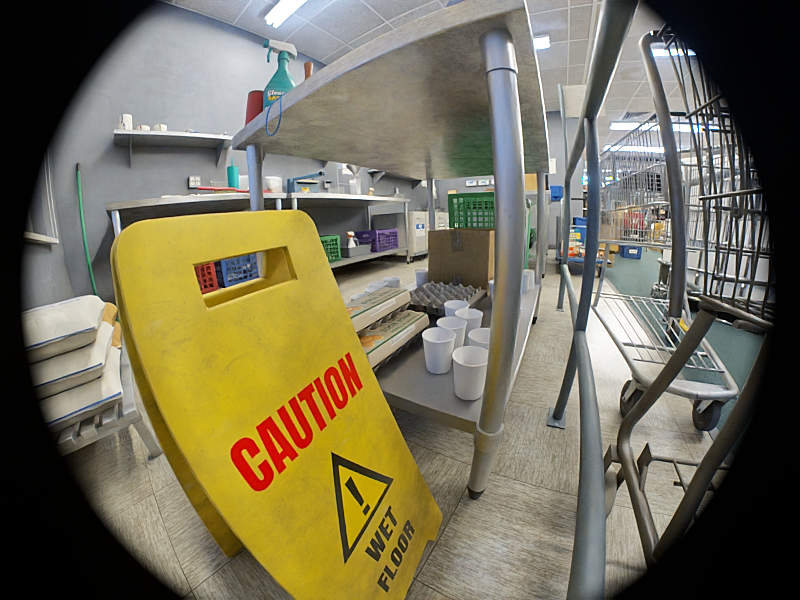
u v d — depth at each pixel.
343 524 0.209
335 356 0.273
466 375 0.453
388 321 0.728
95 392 0.375
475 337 0.593
